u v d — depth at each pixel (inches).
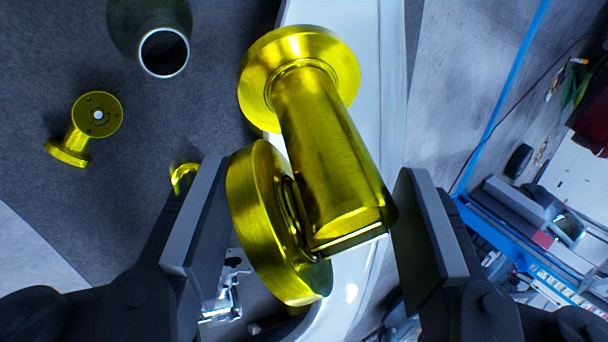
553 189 304.49
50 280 44.95
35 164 10.97
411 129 83.94
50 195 11.95
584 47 151.15
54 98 10.20
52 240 13.05
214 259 2.59
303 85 3.88
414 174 2.99
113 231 14.94
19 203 11.37
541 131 193.54
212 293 2.52
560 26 112.70
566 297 96.29
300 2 9.56
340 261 19.13
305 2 9.64
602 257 281.73
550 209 177.36
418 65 70.42
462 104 94.44
